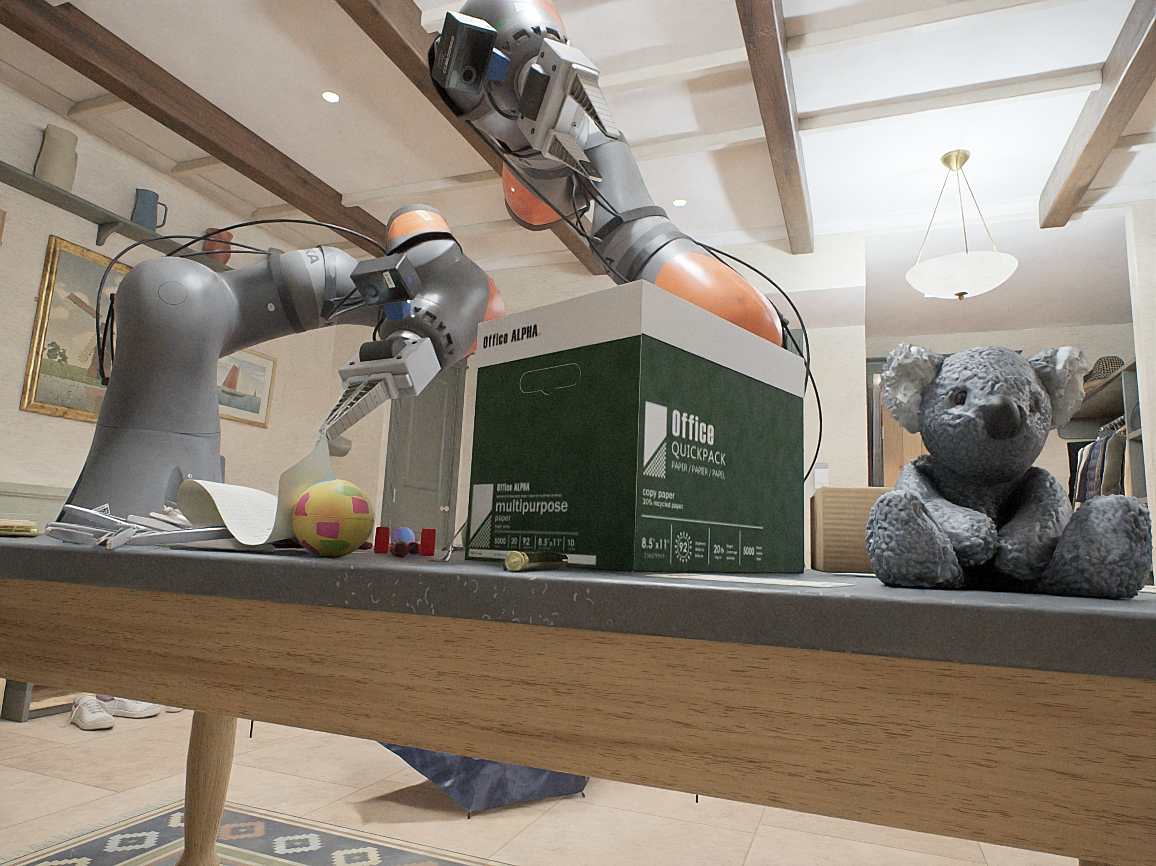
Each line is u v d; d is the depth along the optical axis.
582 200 1.255
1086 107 3.123
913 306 5.447
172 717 3.100
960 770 0.424
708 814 2.237
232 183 4.217
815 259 4.376
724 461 0.681
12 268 3.263
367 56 3.050
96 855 1.759
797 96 3.186
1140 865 0.388
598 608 0.416
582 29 2.834
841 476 4.863
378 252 4.679
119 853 1.775
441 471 5.657
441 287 0.924
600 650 0.514
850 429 4.892
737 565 0.684
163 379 1.061
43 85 3.341
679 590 0.402
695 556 0.633
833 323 4.959
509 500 0.675
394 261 0.838
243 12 2.825
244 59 3.106
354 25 2.869
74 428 3.509
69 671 0.699
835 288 4.316
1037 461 5.672
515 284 5.111
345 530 0.578
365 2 2.489
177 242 4.059
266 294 1.204
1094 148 3.177
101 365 1.087
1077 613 0.335
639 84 3.062
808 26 2.763
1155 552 3.581
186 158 3.956
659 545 0.595
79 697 3.007
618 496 0.588
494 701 0.536
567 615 0.422
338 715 0.582
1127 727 0.400
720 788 0.470
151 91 3.136
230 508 0.626
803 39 2.803
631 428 0.590
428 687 0.558
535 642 0.532
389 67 3.115
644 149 3.616
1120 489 4.669
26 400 3.282
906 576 0.492
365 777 2.437
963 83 3.050
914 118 3.210
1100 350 5.643
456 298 0.926
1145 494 4.094
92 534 0.645
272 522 0.659
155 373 1.056
